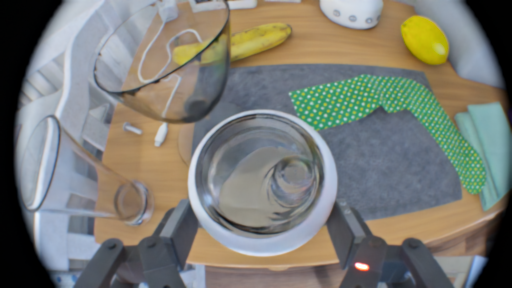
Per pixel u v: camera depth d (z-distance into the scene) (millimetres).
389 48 298
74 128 245
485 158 197
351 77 272
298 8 346
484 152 199
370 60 288
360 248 78
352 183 222
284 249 99
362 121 247
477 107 221
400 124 242
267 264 202
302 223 94
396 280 74
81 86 254
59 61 461
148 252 73
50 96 295
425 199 205
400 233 199
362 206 211
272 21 333
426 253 66
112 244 71
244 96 272
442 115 239
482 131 206
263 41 278
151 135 268
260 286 834
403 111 248
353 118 247
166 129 264
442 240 800
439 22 274
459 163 213
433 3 268
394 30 316
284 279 839
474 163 203
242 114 117
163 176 245
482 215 184
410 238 78
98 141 309
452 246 773
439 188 206
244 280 849
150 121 276
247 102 268
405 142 233
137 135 270
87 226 362
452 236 795
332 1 282
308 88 267
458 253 748
